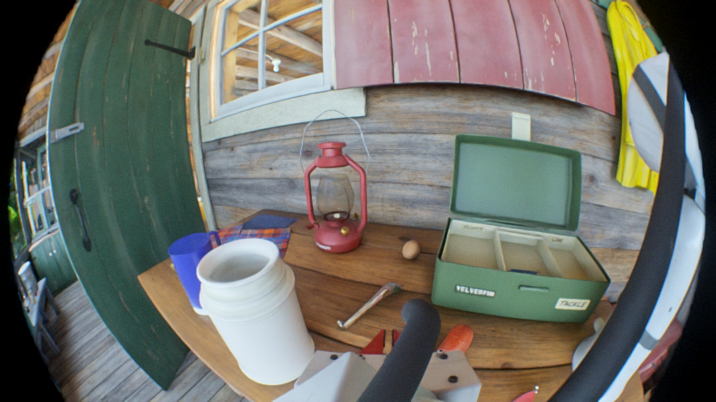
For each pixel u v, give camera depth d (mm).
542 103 427
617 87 235
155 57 572
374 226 725
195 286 311
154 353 559
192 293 313
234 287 175
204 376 715
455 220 491
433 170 636
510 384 179
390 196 722
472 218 477
